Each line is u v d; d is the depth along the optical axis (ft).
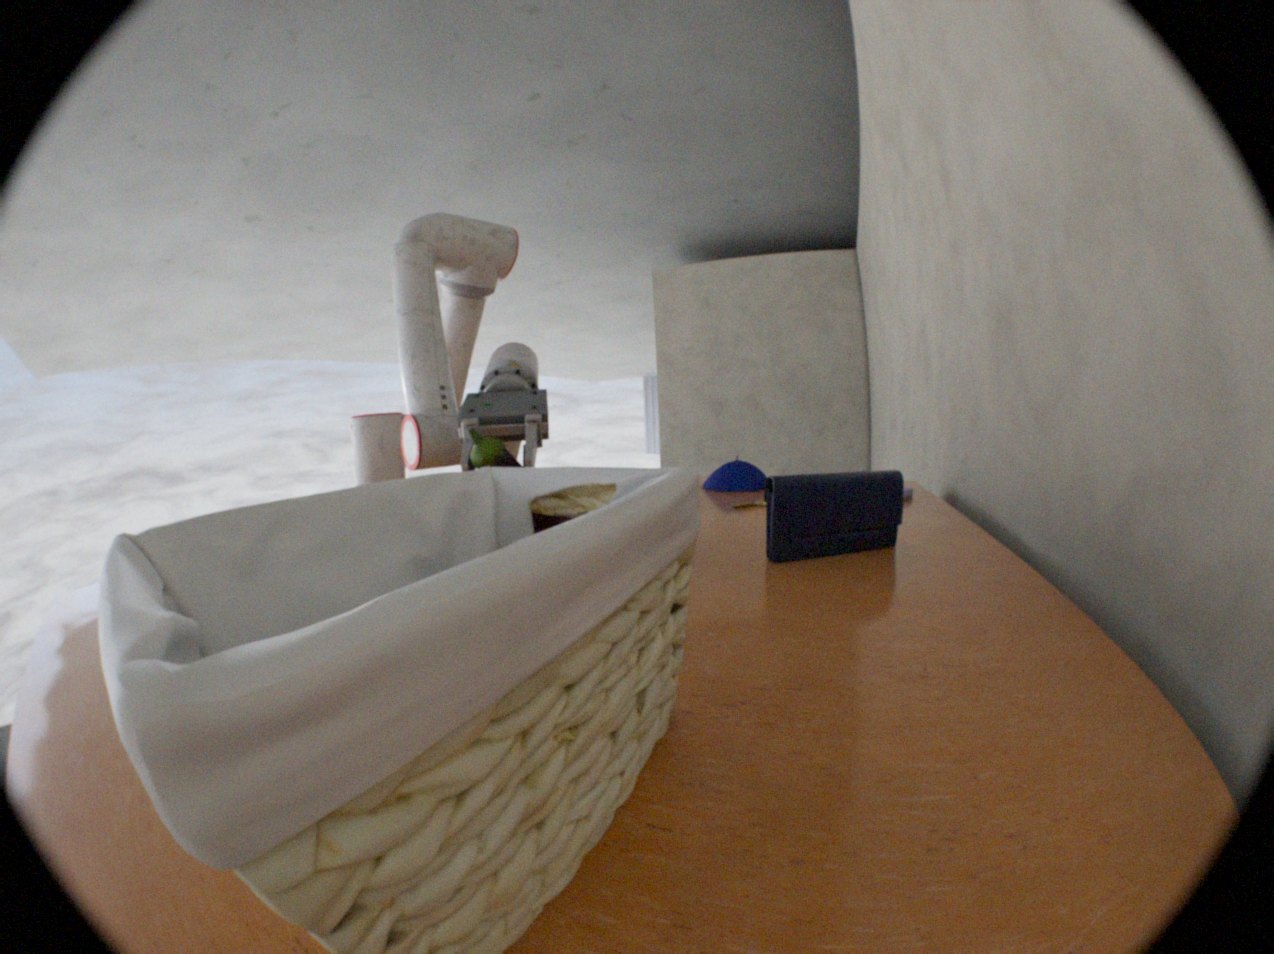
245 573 0.423
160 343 10.835
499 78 4.572
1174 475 0.488
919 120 2.107
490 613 0.243
